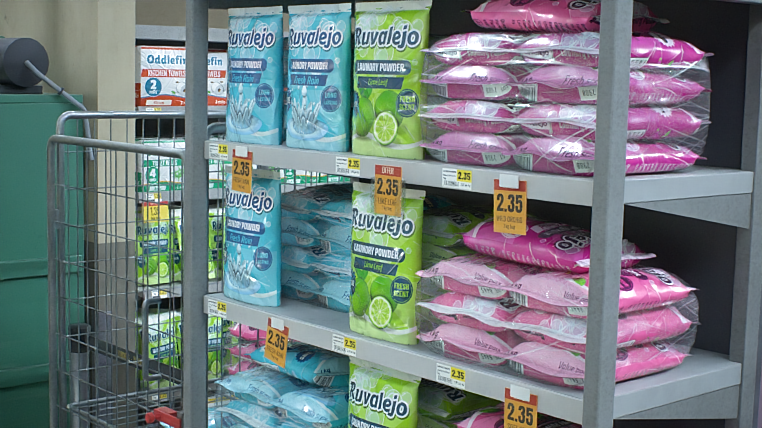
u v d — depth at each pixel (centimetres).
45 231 422.2
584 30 185.3
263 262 245.8
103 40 424.7
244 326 331.2
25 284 419.3
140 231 457.9
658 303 192.7
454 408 223.8
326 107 226.3
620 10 168.8
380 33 214.3
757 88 200.6
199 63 251.6
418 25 208.5
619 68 170.0
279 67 240.6
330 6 228.4
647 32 189.5
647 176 186.7
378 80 214.3
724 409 204.2
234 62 248.4
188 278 256.8
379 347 215.0
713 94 212.0
